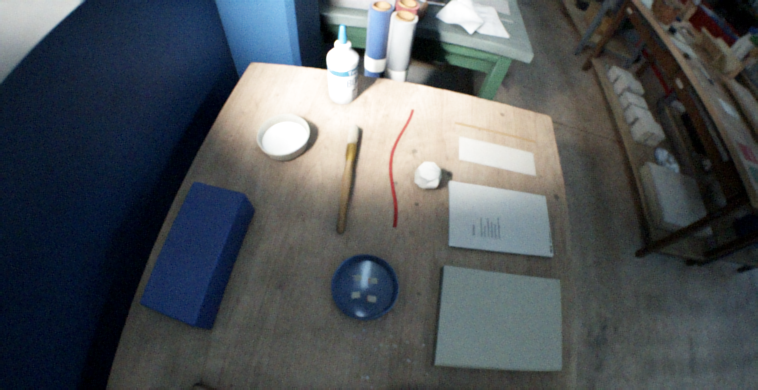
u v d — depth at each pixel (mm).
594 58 2137
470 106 650
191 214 424
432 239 499
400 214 516
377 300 443
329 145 574
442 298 433
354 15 801
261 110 607
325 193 526
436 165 520
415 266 476
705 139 1055
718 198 1442
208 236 411
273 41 655
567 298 460
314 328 421
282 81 651
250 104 614
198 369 376
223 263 415
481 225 509
